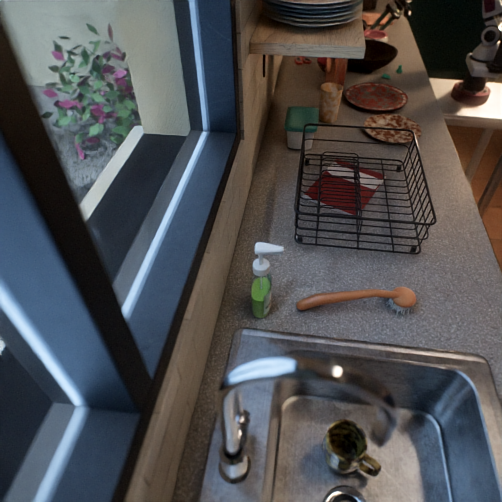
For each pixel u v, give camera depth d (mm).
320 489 799
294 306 900
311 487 801
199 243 708
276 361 415
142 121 1035
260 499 638
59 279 319
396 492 794
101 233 792
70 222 307
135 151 998
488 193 2122
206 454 686
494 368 793
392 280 951
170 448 608
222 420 511
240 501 635
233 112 935
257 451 687
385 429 464
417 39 3273
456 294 921
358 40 962
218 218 821
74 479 448
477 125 1891
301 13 1003
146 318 598
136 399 476
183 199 793
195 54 854
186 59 864
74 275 319
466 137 3133
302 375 404
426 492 794
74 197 309
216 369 795
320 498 788
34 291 336
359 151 1339
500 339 838
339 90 1434
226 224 891
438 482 806
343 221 1097
